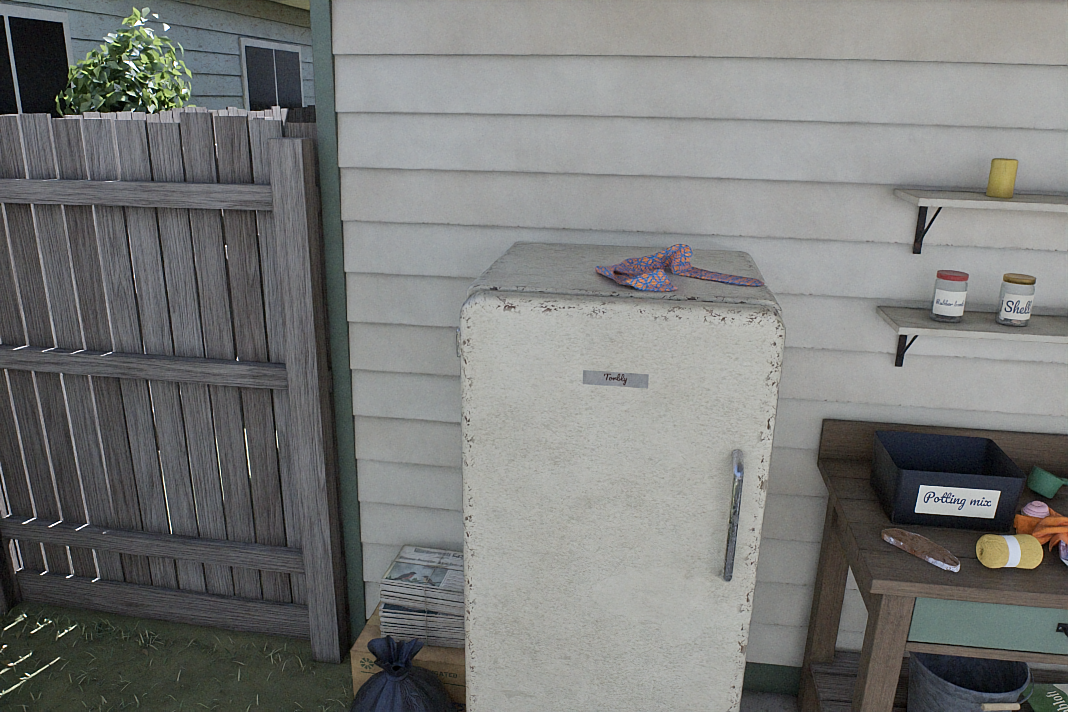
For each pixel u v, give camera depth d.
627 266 1.800
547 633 1.766
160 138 2.284
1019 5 1.836
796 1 1.911
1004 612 1.662
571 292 1.593
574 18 1.998
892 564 1.692
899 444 2.025
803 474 2.270
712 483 1.594
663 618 1.708
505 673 1.818
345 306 2.322
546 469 1.643
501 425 1.628
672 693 1.764
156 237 2.381
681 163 2.060
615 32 1.990
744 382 1.521
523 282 1.648
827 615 2.281
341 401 2.418
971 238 2.002
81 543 2.732
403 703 1.972
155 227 2.372
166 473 2.639
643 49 1.989
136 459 2.641
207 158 2.280
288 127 2.215
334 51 2.108
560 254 1.955
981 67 1.890
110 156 2.325
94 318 2.501
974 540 1.788
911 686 2.030
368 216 2.234
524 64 2.054
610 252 1.991
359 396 2.416
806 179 2.021
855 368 2.157
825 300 2.118
